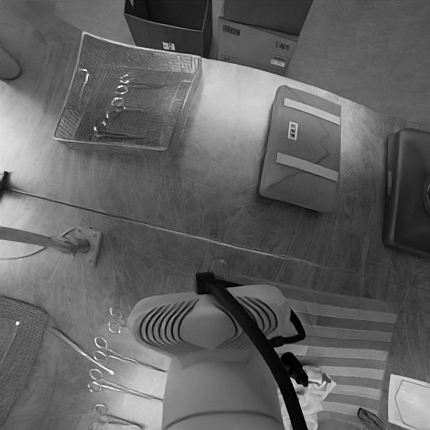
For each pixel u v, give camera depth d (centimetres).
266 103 37.0
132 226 34.7
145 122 35.5
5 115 34.7
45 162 34.5
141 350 33.5
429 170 34.4
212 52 127.8
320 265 35.8
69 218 34.2
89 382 32.2
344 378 34.6
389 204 35.5
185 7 113.8
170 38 105.7
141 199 35.0
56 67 35.7
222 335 9.6
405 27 135.5
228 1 84.7
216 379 8.8
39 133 34.8
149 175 35.3
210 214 35.3
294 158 30.7
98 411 32.2
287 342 15.0
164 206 35.1
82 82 32.9
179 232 35.2
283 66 109.9
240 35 97.5
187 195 35.3
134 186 35.0
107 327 33.4
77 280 33.6
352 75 132.1
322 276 35.6
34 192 34.1
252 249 35.5
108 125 35.5
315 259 35.7
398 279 36.3
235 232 35.3
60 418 31.9
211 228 35.2
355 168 37.1
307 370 32.9
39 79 35.4
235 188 35.7
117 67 36.3
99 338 32.9
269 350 7.6
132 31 104.9
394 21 135.5
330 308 35.2
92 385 32.5
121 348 33.3
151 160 35.4
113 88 35.7
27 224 33.7
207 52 124.0
